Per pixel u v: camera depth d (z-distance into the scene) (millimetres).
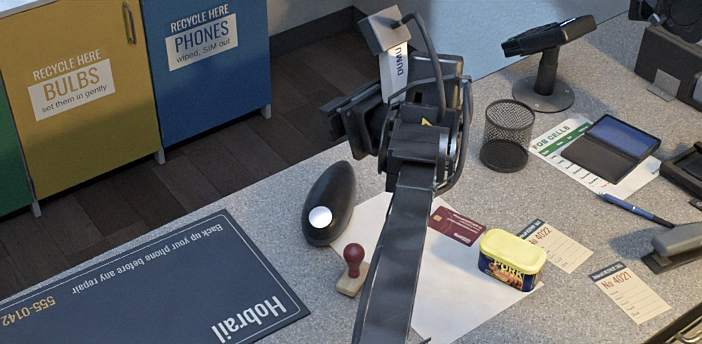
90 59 2571
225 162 2977
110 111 2710
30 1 2373
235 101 2993
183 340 1268
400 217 792
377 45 983
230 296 1330
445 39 3142
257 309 1311
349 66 3403
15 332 1281
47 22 2431
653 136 1593
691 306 1319
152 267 1374
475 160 1570
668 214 1466
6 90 2466
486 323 1294
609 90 1727
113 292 1337
